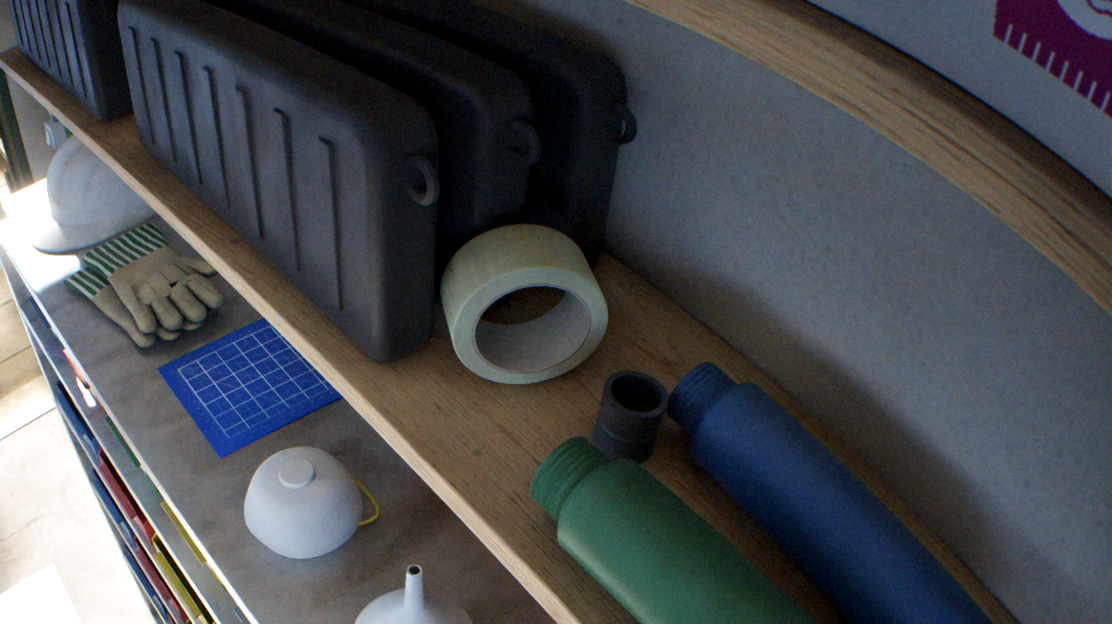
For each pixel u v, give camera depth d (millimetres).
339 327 600
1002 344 405
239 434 920
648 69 507
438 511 873
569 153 523
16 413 2909
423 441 553
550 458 479
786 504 474
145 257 1048
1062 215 140
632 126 487
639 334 613
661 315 626
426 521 867
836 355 533
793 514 472
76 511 2680
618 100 491
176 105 616
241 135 542
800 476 468
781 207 496
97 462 1523
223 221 685
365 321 553
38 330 1345
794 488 470
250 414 935
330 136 450
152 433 925
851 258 472
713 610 423
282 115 477
